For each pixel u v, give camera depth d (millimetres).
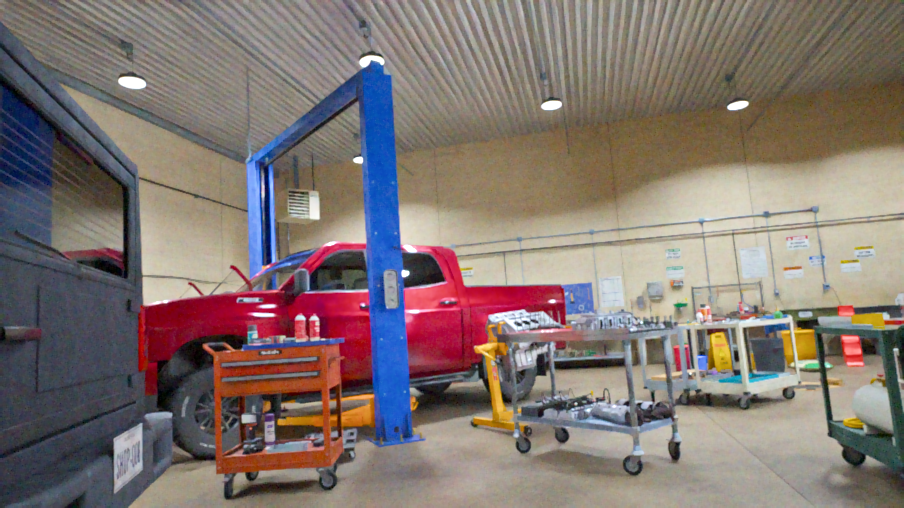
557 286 8162
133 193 2422
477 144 12942
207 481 4221
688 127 11860
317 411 7688
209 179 11574
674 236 11716
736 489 3197
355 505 3386
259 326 5360
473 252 12717
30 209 1494
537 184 12516
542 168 12524
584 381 9080
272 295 5545
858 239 10899
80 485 1364
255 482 4094
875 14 8318
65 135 1741
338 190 13678
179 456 5240
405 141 12511
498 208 12676
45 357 1502
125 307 2244
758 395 6471
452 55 8780
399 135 12098
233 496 3765
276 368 3816
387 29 7807
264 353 3830
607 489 3360
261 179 8482
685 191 11750
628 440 4625
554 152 12494
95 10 6926
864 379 7163
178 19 7250
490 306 7213
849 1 7991
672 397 3931
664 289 11662
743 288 11304
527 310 7616
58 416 1572
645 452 4188
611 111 11538
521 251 12456
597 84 10145
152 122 10075
